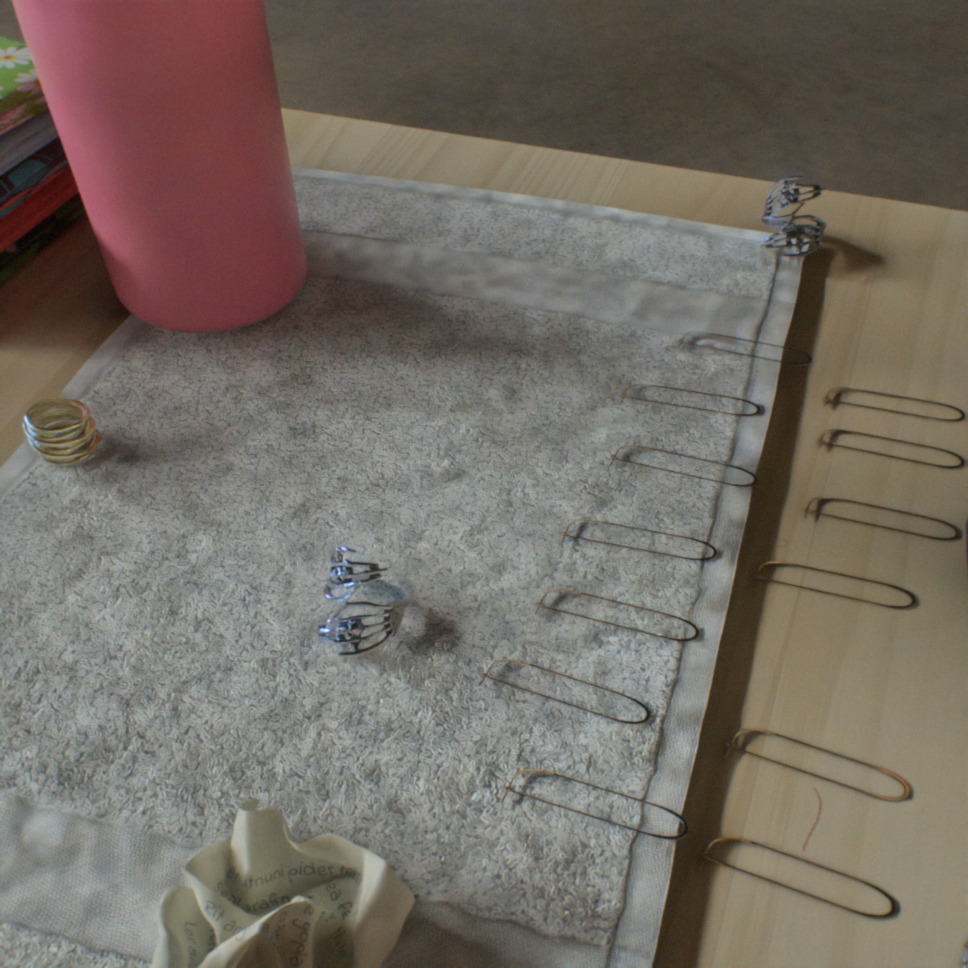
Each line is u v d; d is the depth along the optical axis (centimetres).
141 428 39.4
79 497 37.2
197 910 27.3
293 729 31.1
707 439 38.5
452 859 28.5
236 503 36.9
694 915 27.8
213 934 27.1
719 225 47.0
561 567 34.8
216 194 37.6
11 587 34.7
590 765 30.2
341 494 37.1
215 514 36.6
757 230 47.3
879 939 27.3
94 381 41.1
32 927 27.5
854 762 30.5
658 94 208.9
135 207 37.7
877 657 32.8
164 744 30.9
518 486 37.2
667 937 27.4
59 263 46.7
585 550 35.3
